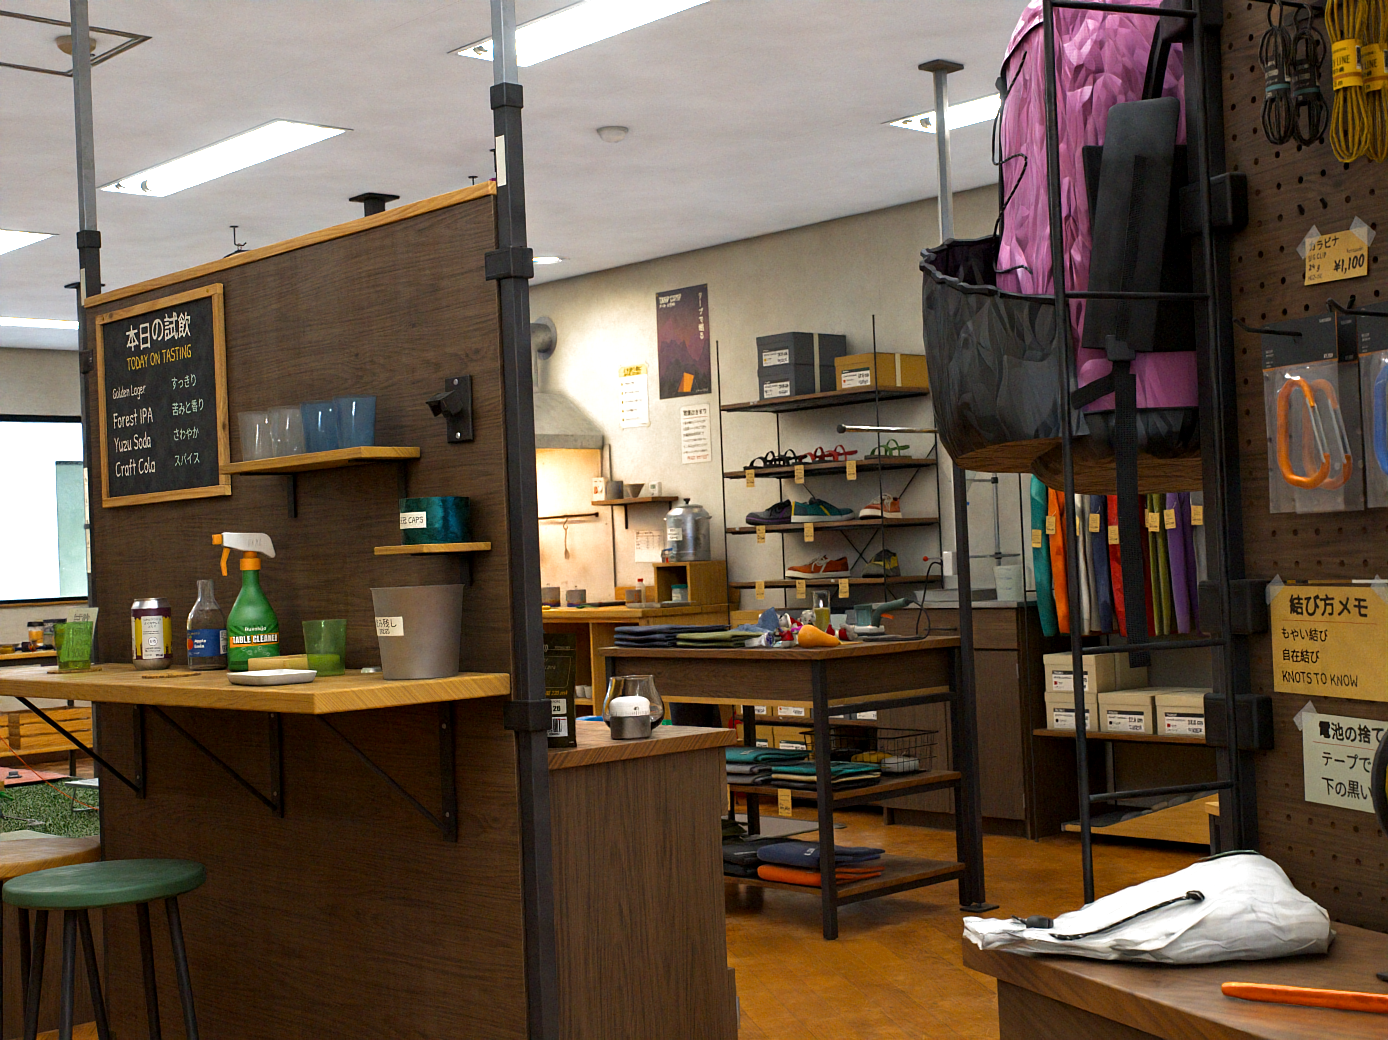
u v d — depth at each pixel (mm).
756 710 7935
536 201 7372
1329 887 1458
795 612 7753
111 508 3540
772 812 7721
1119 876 5939
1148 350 1532
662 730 2960
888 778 5460
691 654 5518
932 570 7681
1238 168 1529
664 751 2829
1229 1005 1170
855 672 5306
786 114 6090
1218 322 1541
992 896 5688
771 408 8117
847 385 7521
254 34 4944
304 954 3057
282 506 3086
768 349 7848
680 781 2865
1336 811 1447
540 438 8922
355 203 7263
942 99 5534
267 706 2506
